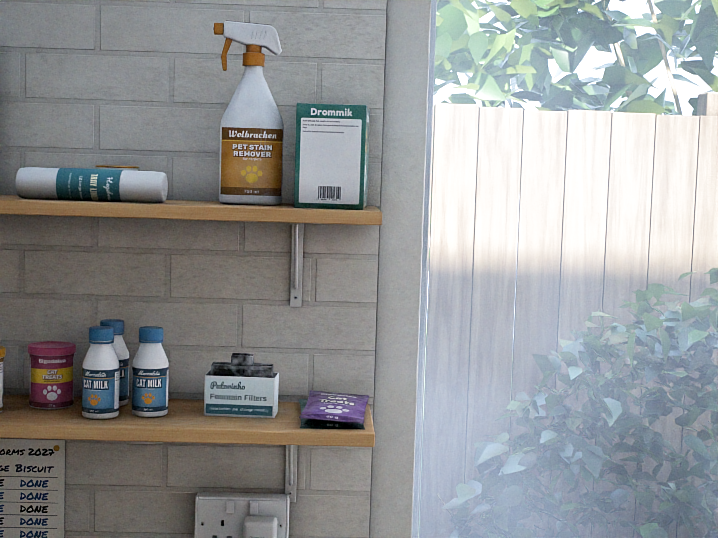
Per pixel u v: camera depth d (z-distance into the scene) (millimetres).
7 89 1800
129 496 1860
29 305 1829
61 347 1737
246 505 1836
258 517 1824
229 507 1830
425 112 1836
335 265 1837
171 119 1810
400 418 1878
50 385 1734
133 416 1712
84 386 1685
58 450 1848
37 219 1818
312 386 1853
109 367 1680
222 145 1697
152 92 1806
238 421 1701
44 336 1834
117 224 1822
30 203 1607
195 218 1615
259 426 1673
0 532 1857
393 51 1827
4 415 1691
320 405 1731
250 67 1696
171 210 1614
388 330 1865
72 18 1793
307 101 1814
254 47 1696
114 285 1830
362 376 1854
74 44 1796
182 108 1809
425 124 1838
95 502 1860
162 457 1856
